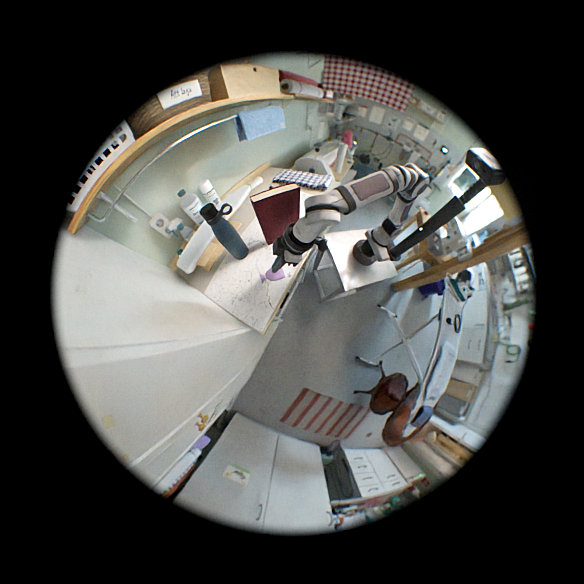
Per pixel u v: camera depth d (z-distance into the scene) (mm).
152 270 252
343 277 648
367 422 976
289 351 1234
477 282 622
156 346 85
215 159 322
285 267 460
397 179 119
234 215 529
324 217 158
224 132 233
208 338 190
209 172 352
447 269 533
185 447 148
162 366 87
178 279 390
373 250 515
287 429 1009
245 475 287
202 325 216
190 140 161
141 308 106
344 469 502
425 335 1189
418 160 731
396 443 352
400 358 1155
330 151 566
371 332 1248
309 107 337
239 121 164
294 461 562
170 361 100
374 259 621
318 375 1171
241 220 518
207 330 212
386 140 775
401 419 426
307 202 162
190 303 274
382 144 884
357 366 1173
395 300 1313
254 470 362
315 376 1169
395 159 1007
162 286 226
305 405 1087
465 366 534
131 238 202
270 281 450
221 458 362
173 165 191
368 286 978
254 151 452
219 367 282
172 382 113
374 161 1175
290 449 718
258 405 1094
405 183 120
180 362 119
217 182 430
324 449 832
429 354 1119
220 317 335
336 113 496
